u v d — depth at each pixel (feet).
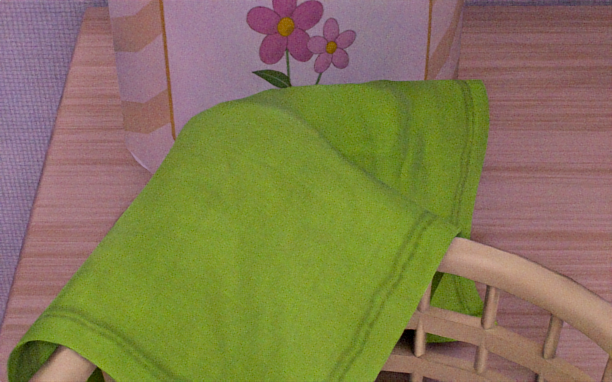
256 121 1.140
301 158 1.112
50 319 1.010
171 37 1.450
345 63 1.467
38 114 2.057
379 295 1.073
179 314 1.036
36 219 1.544
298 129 1.142
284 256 1.072
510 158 1.620
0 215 2.197
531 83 1.743
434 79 1.548
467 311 1.399
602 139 1.647
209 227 1.072
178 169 1.106
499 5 1.913
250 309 1.060
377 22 1.447
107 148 1.647
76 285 1.035
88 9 1.900
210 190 1.090
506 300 1.429
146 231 1.062
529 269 1.050
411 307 1.071
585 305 1.021
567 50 1.802
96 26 1.865
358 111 1.309
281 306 1.067
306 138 1.134
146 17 1.450
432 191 1.381
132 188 1.586
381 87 1.343
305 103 1.264
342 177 1.104
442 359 1.147
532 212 1.542
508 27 1.848
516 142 1.645
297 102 1.253
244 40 1.428
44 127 2.073
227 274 1.058
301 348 1.070
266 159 1.109
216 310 1.049
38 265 1.483
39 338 0.996
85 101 1.725
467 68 1.772
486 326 1.104
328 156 1.122
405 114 1.336
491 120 1.681
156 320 1.026
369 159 1.317
